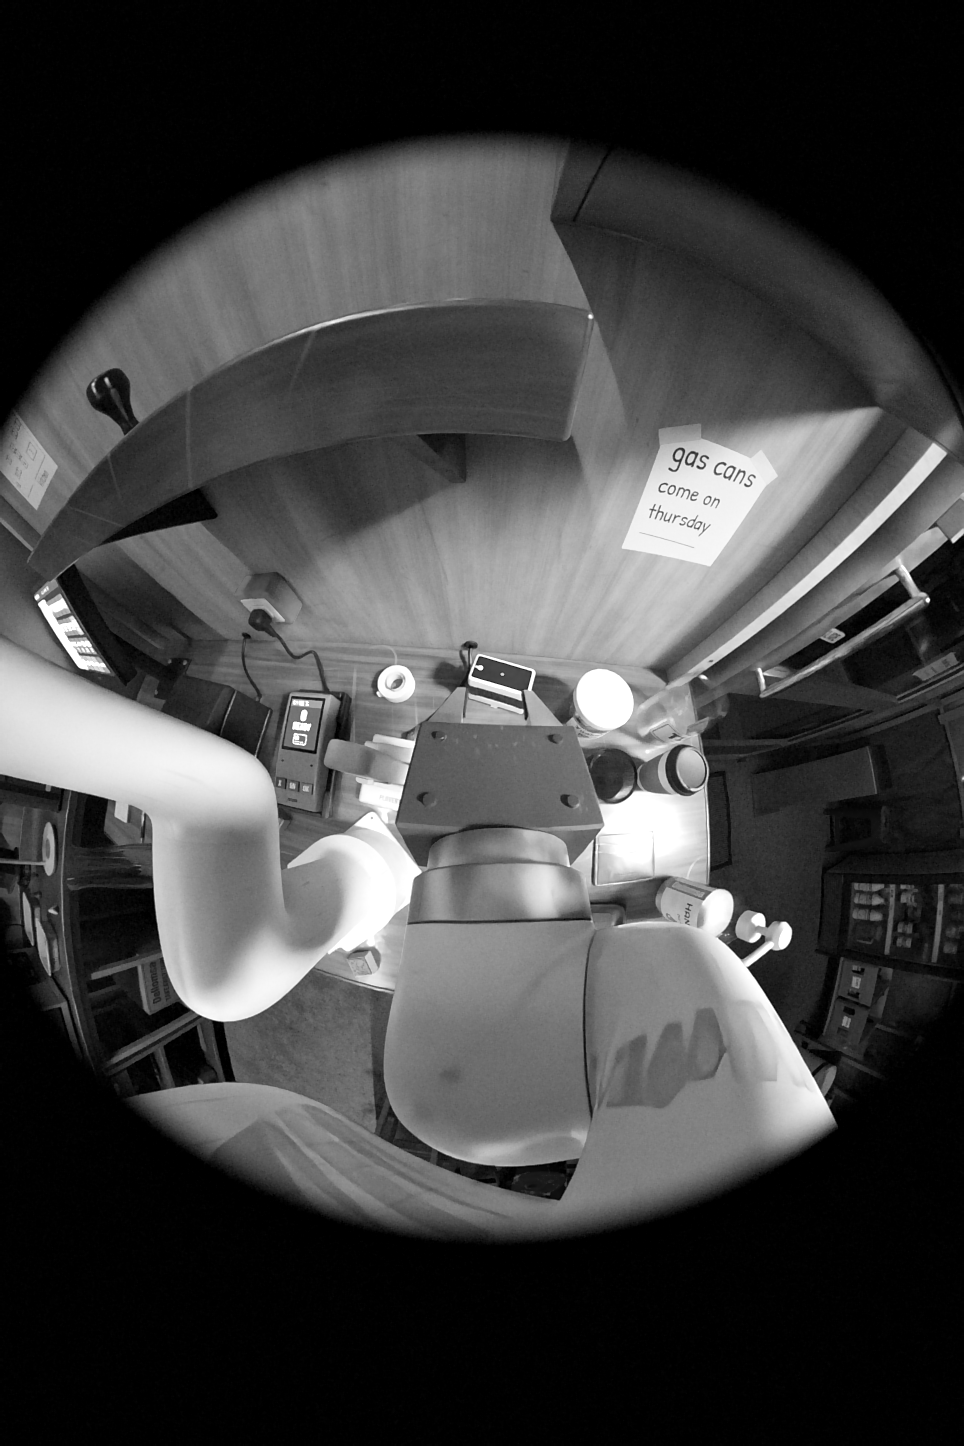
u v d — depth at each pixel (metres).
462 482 0.178
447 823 0.101
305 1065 0.445
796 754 1.292
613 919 0.279
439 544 0.247
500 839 0.093
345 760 0.197
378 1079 0.486
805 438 0.080
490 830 0.096
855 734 1.111
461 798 0.111
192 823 0.076
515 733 0.146
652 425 0.122
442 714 0.189
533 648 0.420
